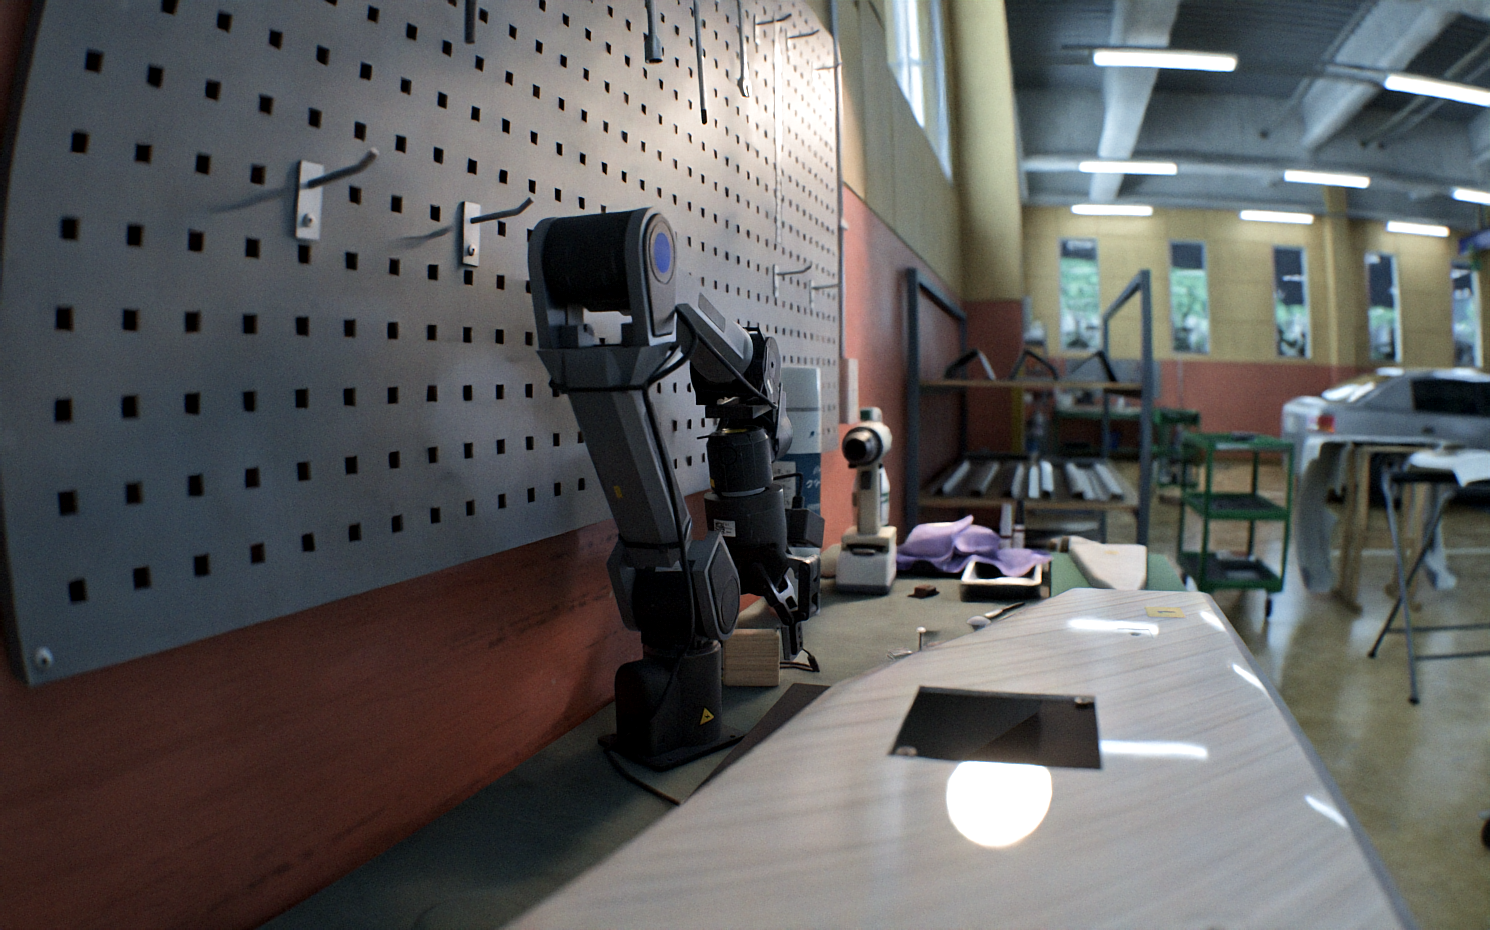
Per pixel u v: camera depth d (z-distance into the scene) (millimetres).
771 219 1178
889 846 297
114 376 305
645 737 666
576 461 705
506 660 666
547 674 725
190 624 346
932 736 579
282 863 421
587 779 632
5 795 252
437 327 531
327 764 470
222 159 353
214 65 337
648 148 811
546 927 241
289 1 376
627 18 752
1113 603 634
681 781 634
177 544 341
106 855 302
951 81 4107
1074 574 1230
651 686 664
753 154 1102
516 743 675
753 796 341
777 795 342
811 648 983
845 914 252
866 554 1243
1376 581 4100
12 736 263
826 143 1471
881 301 2139
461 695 608
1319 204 10670
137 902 314
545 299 563
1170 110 9387
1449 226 9764
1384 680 2601
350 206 447
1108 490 2481
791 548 1106
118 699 328
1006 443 4200
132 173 302
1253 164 8701
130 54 287
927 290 2753
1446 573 3514
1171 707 413
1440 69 6540
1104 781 336
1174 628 557
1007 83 4055
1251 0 6367
